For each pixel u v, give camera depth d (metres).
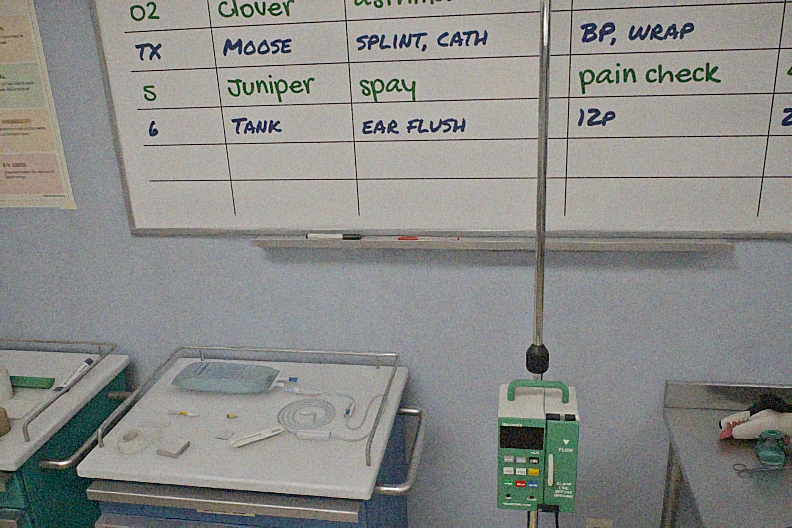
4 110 1.784
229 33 1.604
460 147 1.606
